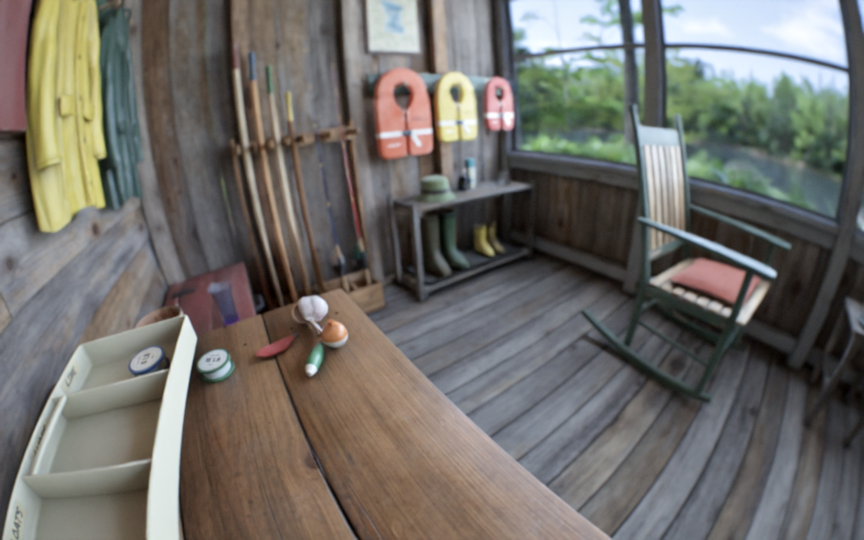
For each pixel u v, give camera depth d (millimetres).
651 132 1147
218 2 1092
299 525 213
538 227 2472
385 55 1718
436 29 1756
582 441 1007
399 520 223
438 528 216
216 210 1494
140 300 958
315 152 1708
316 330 476
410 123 1776
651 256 1228
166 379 257
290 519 217
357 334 477
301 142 1524
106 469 139
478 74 2119
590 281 2076
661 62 1286
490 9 1970
